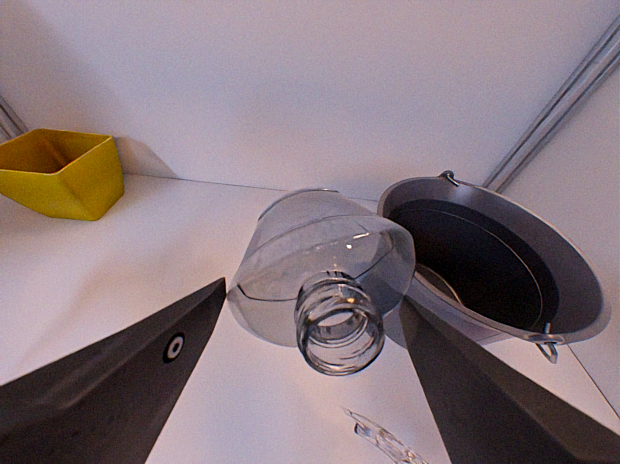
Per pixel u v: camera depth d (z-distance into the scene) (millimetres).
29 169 543
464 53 462
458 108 536
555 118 504
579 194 472
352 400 366
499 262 433
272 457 313
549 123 512
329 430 338
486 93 510
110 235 552
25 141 536
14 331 391
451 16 423
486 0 406
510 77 486
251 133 610
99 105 580
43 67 525
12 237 523
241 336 419
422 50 462
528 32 433
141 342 54
